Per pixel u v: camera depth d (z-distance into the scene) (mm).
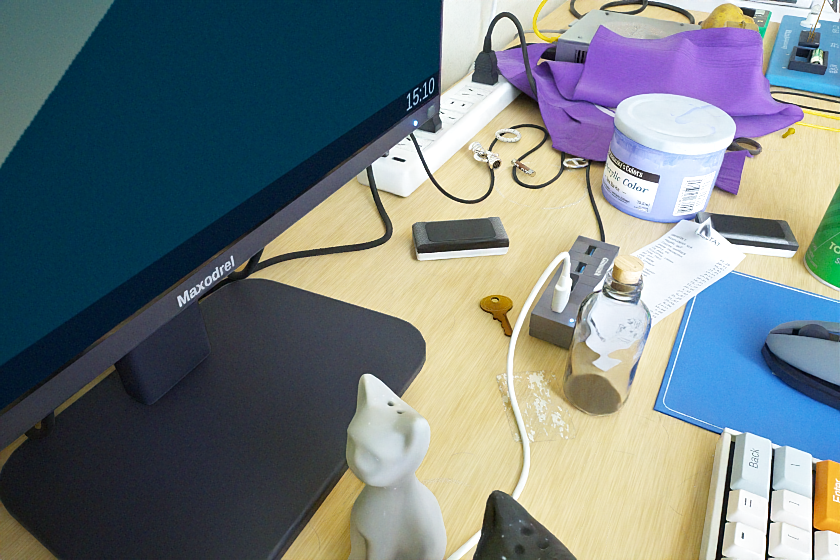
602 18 842
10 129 196
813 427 366
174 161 259
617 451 353
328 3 316
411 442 228
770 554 285
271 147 311
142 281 263
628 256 328
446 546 308
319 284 466
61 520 301
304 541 308
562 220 540
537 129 683
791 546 281
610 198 558
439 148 587
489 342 421
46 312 227
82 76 212
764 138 674
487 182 590
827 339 384
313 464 328
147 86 236
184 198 270
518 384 392
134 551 290
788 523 296
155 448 335
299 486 318
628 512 324
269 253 496
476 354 412
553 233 525
